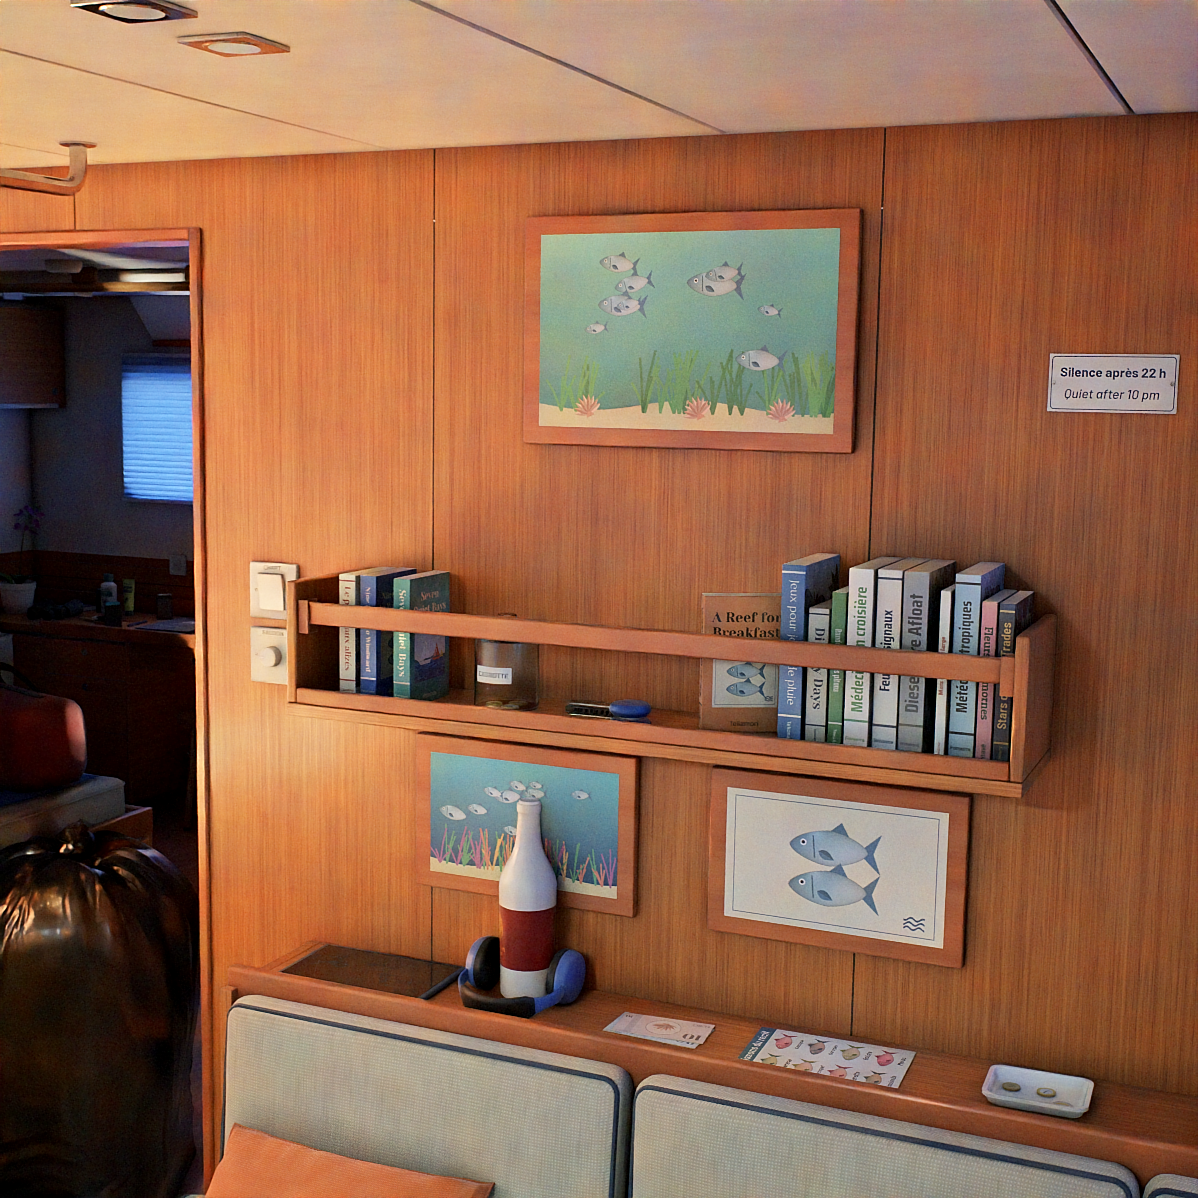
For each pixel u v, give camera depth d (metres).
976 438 2.072
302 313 2.453
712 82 1.788
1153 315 1.972
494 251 2.314
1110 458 2.010
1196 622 1.991
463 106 1.971
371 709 2.234
